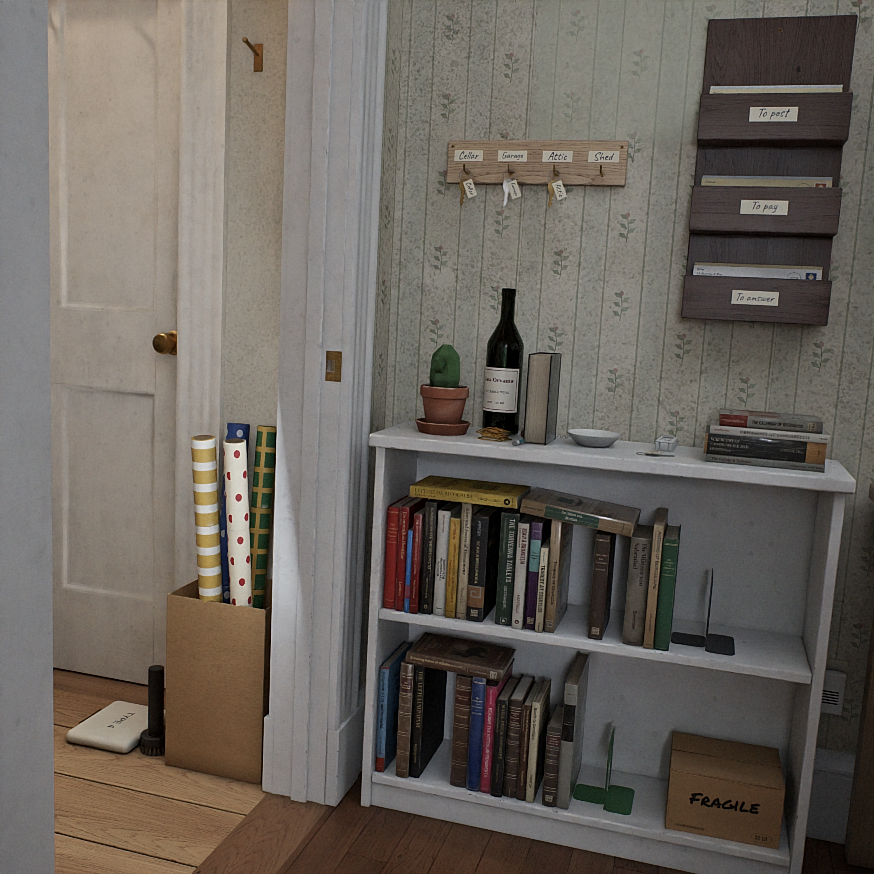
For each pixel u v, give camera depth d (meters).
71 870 1.706
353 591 1.974
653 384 1.940
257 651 1.997
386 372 2.097
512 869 1.780
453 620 1.870
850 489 1.609
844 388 1.836
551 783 1.860
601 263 1.939
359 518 1.971
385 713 1.950
